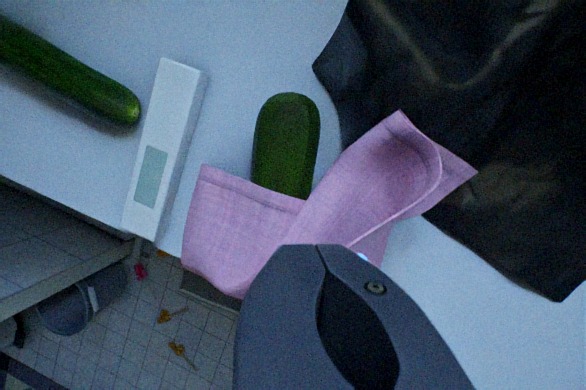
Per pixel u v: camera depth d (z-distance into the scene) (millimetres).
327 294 131
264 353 89
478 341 252
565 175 217
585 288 230
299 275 123
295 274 123
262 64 256
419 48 170
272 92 257
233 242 244
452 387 84
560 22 159
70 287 1335
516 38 159
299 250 142
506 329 246
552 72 185
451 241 245
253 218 234
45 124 311
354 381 123
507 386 252
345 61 208
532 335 242
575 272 225
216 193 251
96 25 283
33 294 915
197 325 1335
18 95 313
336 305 127
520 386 250
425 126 190
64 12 288
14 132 321
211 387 1368
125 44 279
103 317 1439
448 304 253
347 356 126
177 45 269
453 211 236
